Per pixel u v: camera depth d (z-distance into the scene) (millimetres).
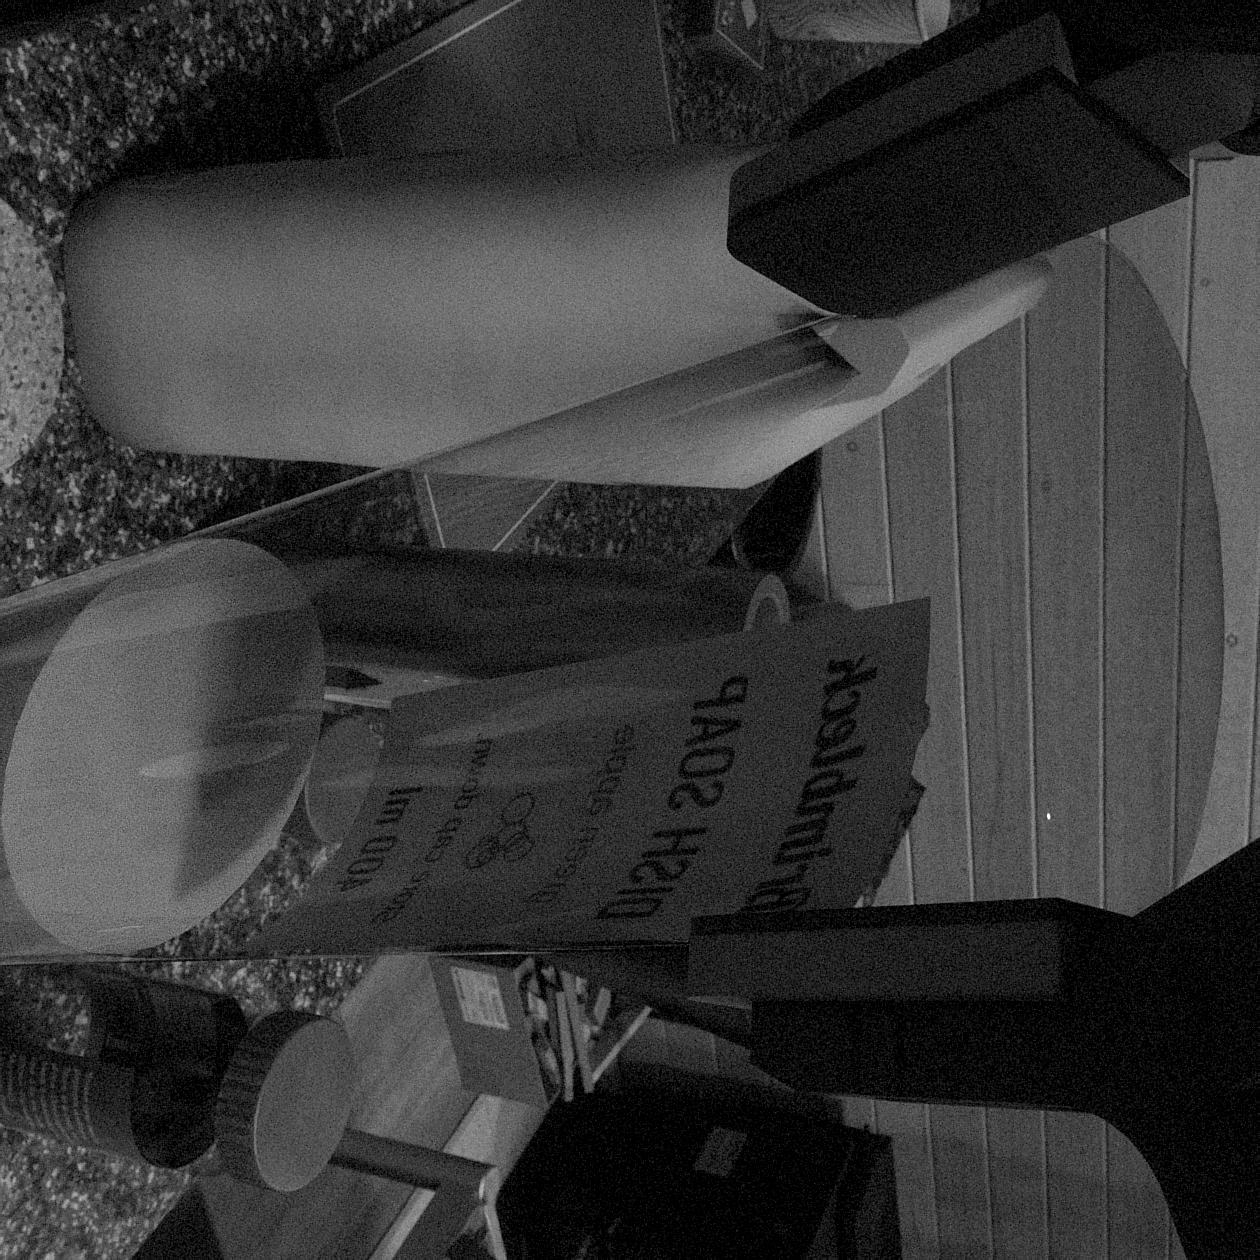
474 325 510
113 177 594
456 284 505
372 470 756
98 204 571
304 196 531
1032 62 135
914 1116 3557
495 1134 3326
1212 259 2453
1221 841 2920
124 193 572
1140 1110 110
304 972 742
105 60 586
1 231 542
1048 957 113
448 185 509
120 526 611
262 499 685
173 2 616
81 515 593
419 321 518
